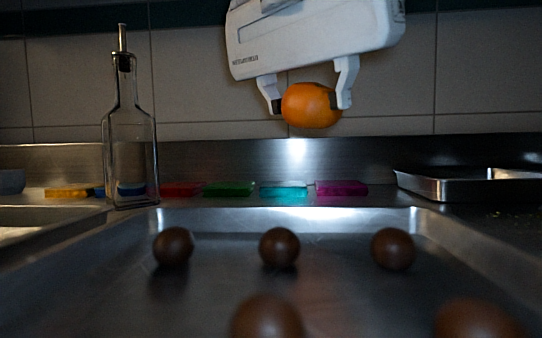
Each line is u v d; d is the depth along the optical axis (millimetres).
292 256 174
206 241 234
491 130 549
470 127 552
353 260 189
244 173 578
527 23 527
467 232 172
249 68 315
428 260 187
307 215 238
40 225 271
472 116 550
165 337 117
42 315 133
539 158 525
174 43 590
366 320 125
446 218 197
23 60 623
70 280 156
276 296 101
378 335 115
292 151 565
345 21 221
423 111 557
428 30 543
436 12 539
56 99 624
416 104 557
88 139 626
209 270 179
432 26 542
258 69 306
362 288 152
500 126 547
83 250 167
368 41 214
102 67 608
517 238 235
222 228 244
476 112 548
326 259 192
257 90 583
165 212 249
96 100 616
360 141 552
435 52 546
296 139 562
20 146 618
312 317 128
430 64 548
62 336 119
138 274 176
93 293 154
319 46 245
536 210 327
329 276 167
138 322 127
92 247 175
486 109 546
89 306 141
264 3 256
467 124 552
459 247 179
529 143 524
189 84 594
